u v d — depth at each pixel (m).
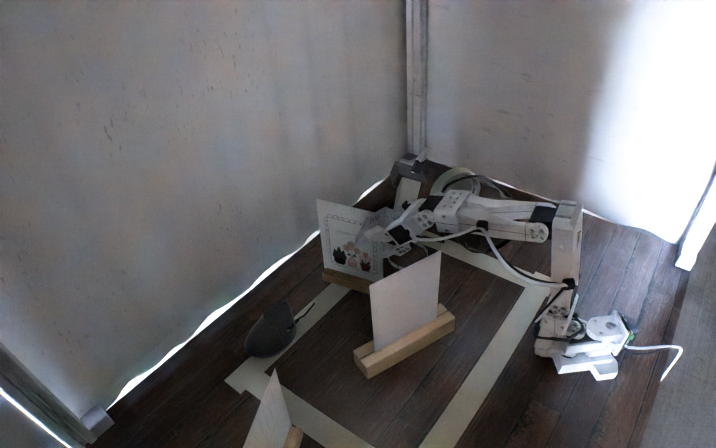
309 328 0.697
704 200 0.685
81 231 0.487
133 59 0.467
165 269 0.610
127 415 0.589
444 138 0.985
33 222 0.442
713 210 0.683
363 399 0.601
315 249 0.834
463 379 0.615
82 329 0.538
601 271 0.751
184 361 0.658
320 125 0.769
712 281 1.814
